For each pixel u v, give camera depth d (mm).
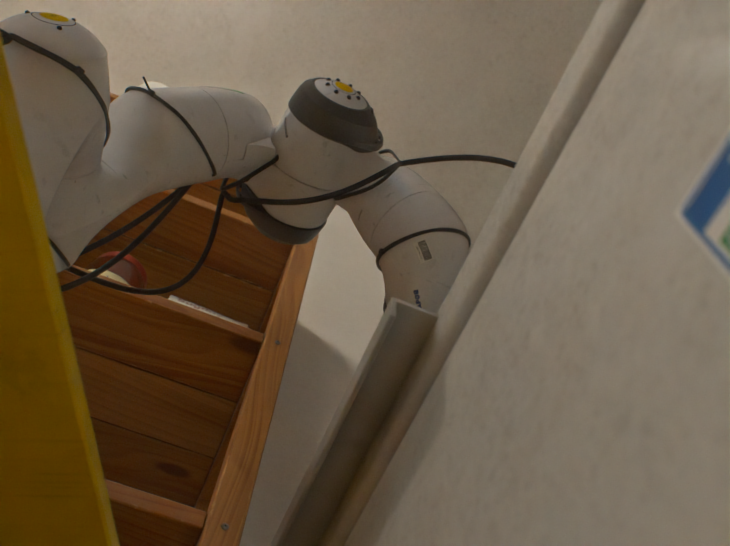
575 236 328
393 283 854
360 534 488
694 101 269
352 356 1547
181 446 998
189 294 1240
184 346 927
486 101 2046
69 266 743
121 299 901
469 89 2034
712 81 261
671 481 201
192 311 917
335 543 541
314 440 1281
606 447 239
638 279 260
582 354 279
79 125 637
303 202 820
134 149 758
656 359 230
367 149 872
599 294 284
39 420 402
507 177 2141
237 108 847
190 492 1034
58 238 699
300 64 2025
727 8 271
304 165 869
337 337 1587
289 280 1069
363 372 484
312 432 1296
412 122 2082
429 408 444
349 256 1941
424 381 474
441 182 2157
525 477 287
